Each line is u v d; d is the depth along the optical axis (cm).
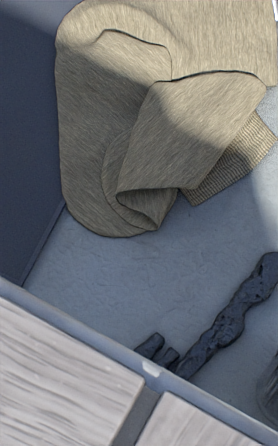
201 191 69.2
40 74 72.5
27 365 23.3
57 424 22.8
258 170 69.9
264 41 72.3
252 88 69.9
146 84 70.9
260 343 65.6
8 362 23.4
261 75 71.5
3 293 24.8
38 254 67.8
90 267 67.7
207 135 68.4
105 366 23.3
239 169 69.7
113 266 67.7
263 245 68.0
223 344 64.7
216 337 64.9
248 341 65.6
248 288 66.2
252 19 72.8
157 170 67.4
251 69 71.6
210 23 73.4
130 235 68.3
